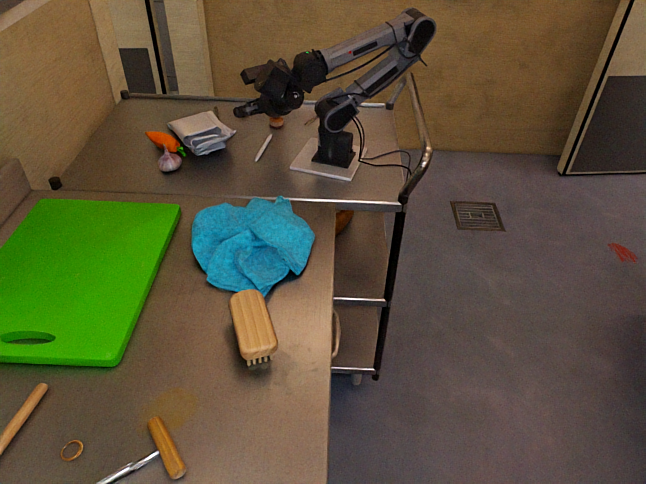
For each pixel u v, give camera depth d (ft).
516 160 9.930
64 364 2.546
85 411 2.364
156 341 2.685
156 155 4.354
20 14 3.598
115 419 2.339
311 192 4.005
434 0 8.329
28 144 3.757
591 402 5.842
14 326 2.650
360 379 5.757
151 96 5.187
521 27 8.568
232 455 2.226
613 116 8.775
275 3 8.428
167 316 2.819
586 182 9.403
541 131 9.813
